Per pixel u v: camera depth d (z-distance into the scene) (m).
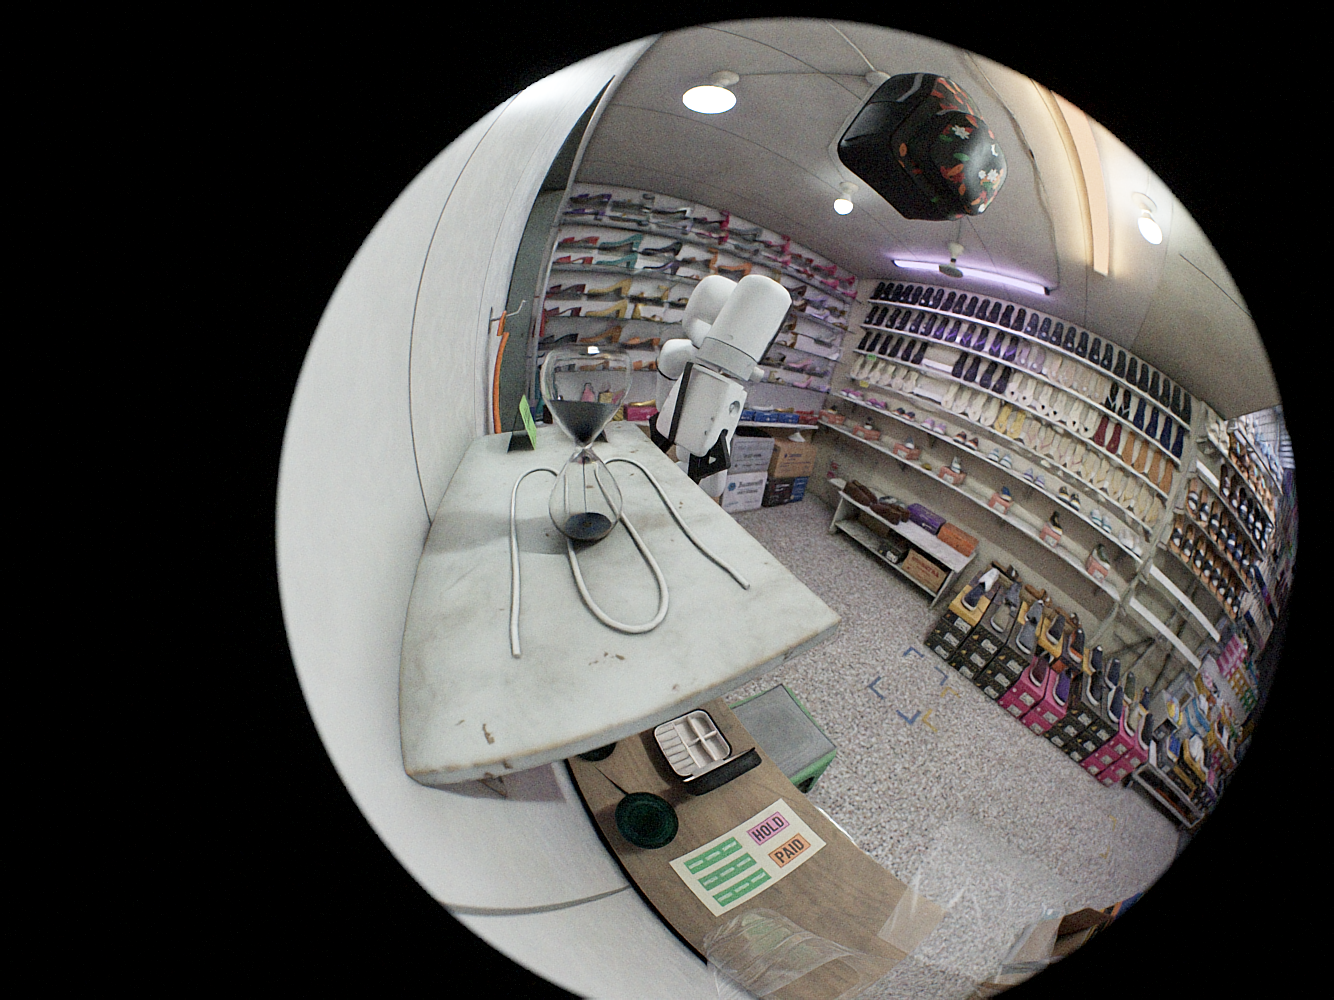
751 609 0.170
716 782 0.282
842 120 0.407
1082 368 1.315
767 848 0.287
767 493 2.809
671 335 1.816
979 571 2.050
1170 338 0.487
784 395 2.742
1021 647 1.350
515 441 0.280
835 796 0.933
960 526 2.303
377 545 0.057
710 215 1.390
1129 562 1.277
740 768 0.305
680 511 0.239
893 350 2.308
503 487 0.199
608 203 0.960
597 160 0.567
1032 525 1.855
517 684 0.089
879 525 2.645
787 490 2.956
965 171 0.227
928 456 2.407
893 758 1.112
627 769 0.342
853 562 2.447
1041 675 1.277
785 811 0.346
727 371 0.367
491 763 0.057
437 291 0.075
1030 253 0.835
